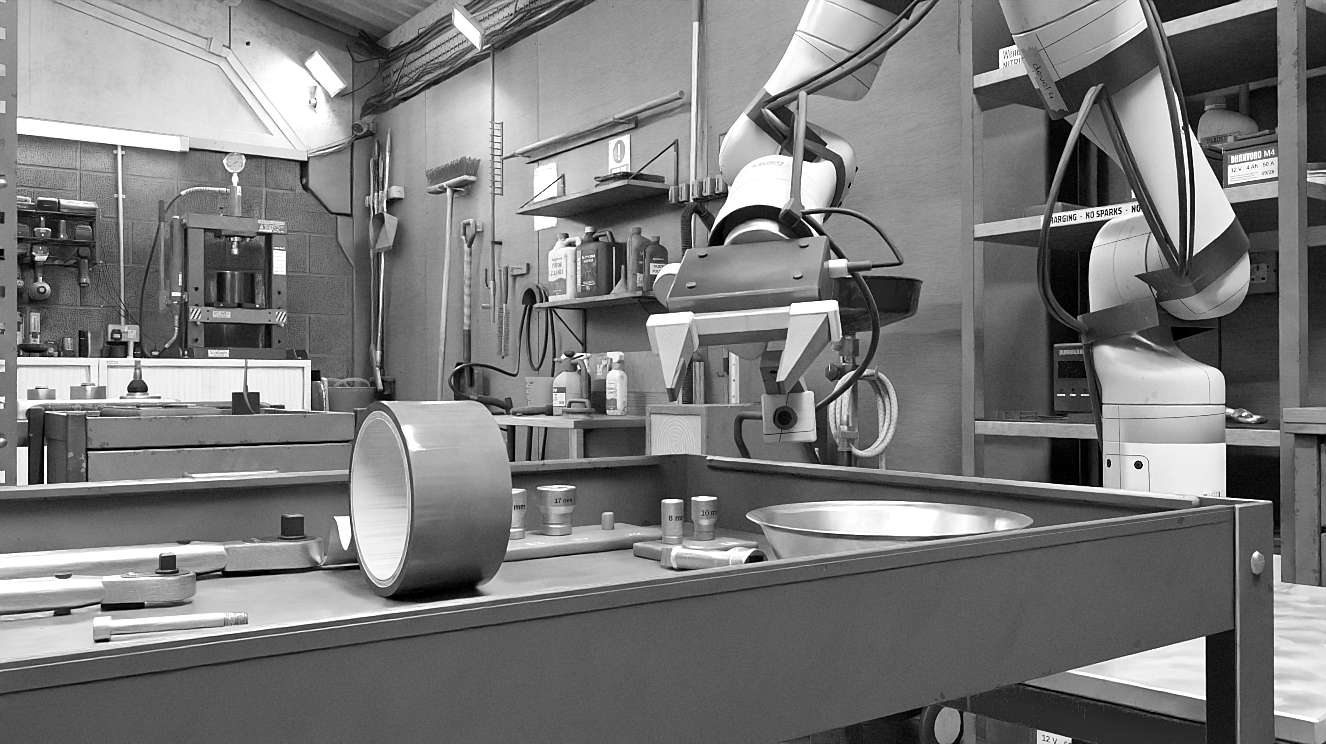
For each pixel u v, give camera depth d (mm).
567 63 4726
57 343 5540
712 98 3912
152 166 5867
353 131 6483
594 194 4158
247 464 1603
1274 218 2120
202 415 1607
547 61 4865
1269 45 2092
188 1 5957
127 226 5794
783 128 823
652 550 638
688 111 4028
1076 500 548
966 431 2405
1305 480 1757
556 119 4800
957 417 3030
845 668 333
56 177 5605
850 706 334
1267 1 1892
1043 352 2669
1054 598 392
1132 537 420
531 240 4978
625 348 4360
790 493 724
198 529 619
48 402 1980
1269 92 2357
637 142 4294
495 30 5273
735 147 850
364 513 567
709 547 634
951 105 3049
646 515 794
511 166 5134
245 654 232
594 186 4548
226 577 586
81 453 1477
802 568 323
